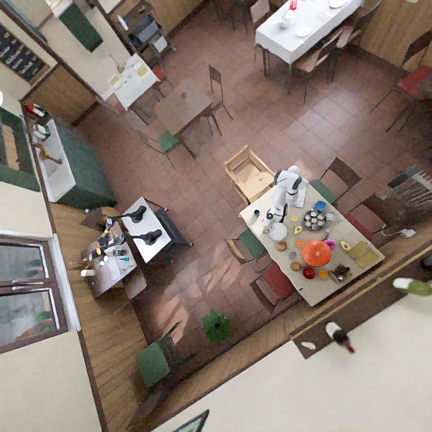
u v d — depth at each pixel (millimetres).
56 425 1509
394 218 1652
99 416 1752
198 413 1327
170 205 3338
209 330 2289
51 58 3723
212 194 3128
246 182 2230
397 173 2375
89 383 1863
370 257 1633
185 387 2110
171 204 3336
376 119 2613
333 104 2860
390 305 1009
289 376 1025
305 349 1077
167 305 2896
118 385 2069
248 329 2467
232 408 1103
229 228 2890
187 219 3159
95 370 1978
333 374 827
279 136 3008
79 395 1743
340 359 886
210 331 2293
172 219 3252
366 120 2651
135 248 3347
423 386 552
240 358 1804
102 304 2534
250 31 3772
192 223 3112
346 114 2760
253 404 1006
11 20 3148
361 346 873
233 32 3916
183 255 3020
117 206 3728
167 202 3373
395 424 511
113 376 2084
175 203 3314
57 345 1844
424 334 711
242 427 898
